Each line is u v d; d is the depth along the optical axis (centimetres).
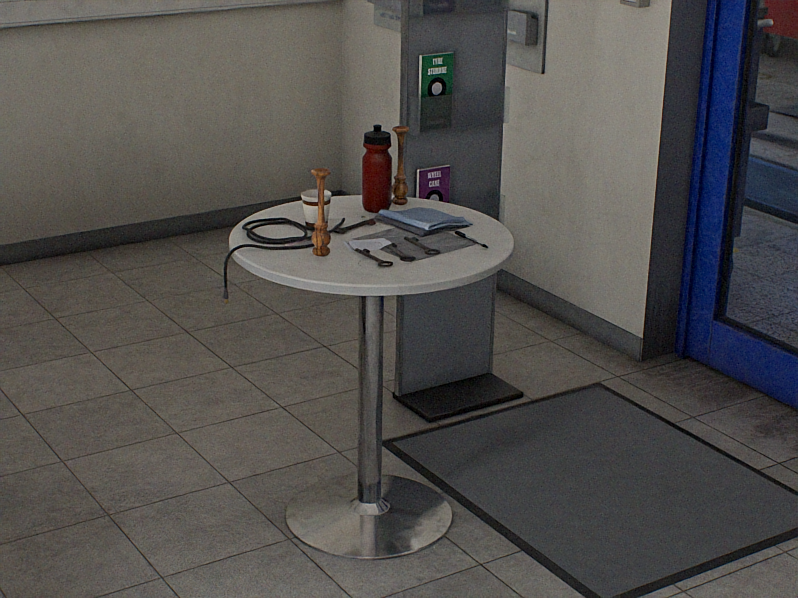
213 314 474.2
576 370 435.0
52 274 508.6
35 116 506.4
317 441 386.4
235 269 516.8
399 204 345.0
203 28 531.4
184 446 382.3
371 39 546.5
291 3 542.8
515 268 491.6
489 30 387.2
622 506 354.1
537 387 422.6
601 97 435.9
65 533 338.2
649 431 394.5
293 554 330.9
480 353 422.8
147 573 322.1
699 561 330.0
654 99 415.6
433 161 390.8
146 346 447.3
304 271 299.0
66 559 327.2
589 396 415.9
